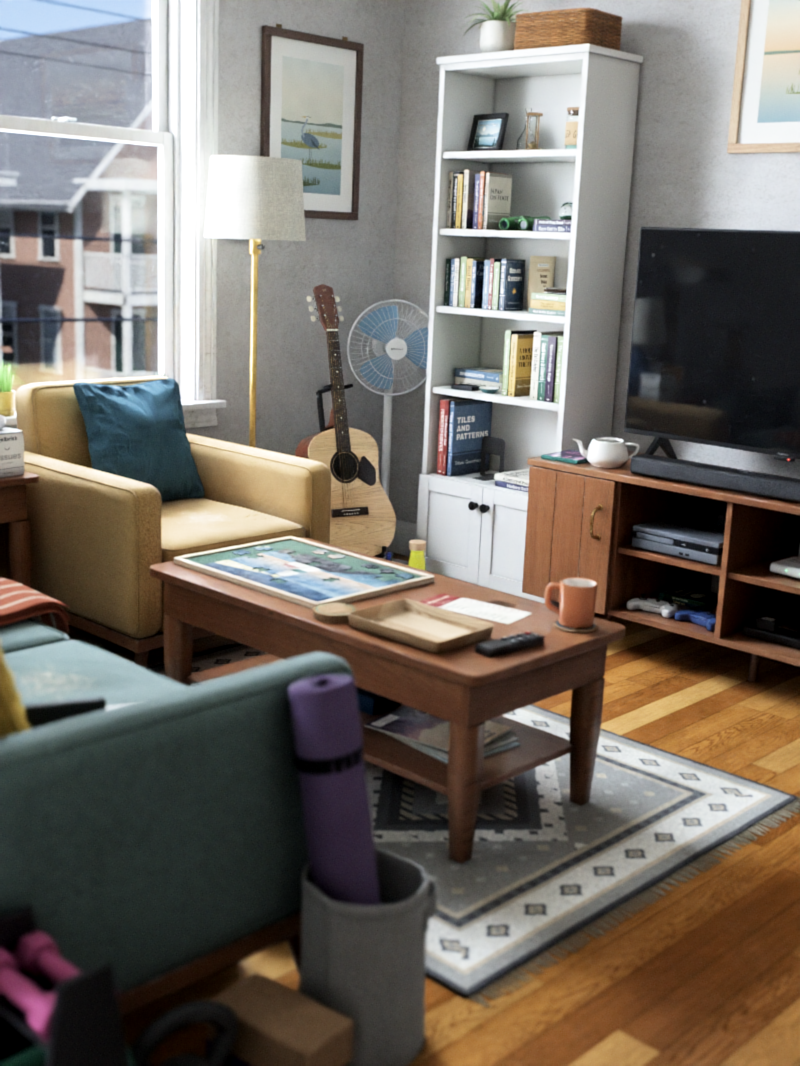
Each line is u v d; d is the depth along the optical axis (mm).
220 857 1942
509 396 4440
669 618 3917
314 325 4843
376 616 2857
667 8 4110
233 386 4614
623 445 3968
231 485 4087
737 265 3779
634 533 3926
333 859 1956
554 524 4068
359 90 4756
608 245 4245
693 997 2229
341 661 2091
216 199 4173
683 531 3868
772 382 3753
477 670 2545
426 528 4715
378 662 2729
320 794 1939
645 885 2599
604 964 2320
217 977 2232
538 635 2716
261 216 4136
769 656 3626
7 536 3627
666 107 4161
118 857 1800
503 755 2862
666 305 3963
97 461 3851
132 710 1820
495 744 2897
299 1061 1820
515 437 4738
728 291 3811
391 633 2706
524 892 2552
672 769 3185
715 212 4091
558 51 4042
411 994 1993
